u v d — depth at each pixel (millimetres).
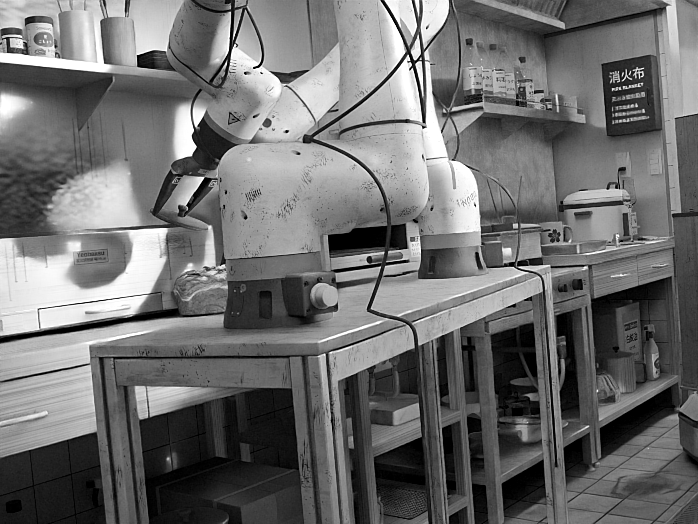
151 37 2313
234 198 1132
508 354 3778
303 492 961
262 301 1133
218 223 2477
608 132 3922
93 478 2027
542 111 3693
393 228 2493
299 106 1754
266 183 1119
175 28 1489
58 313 1680
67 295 1700
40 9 2054
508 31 3886
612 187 4022
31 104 2027
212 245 2004
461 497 2487
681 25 5864
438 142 1991
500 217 3757
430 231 1813
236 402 2431
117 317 1791
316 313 1100
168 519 1858
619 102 3876
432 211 1805
